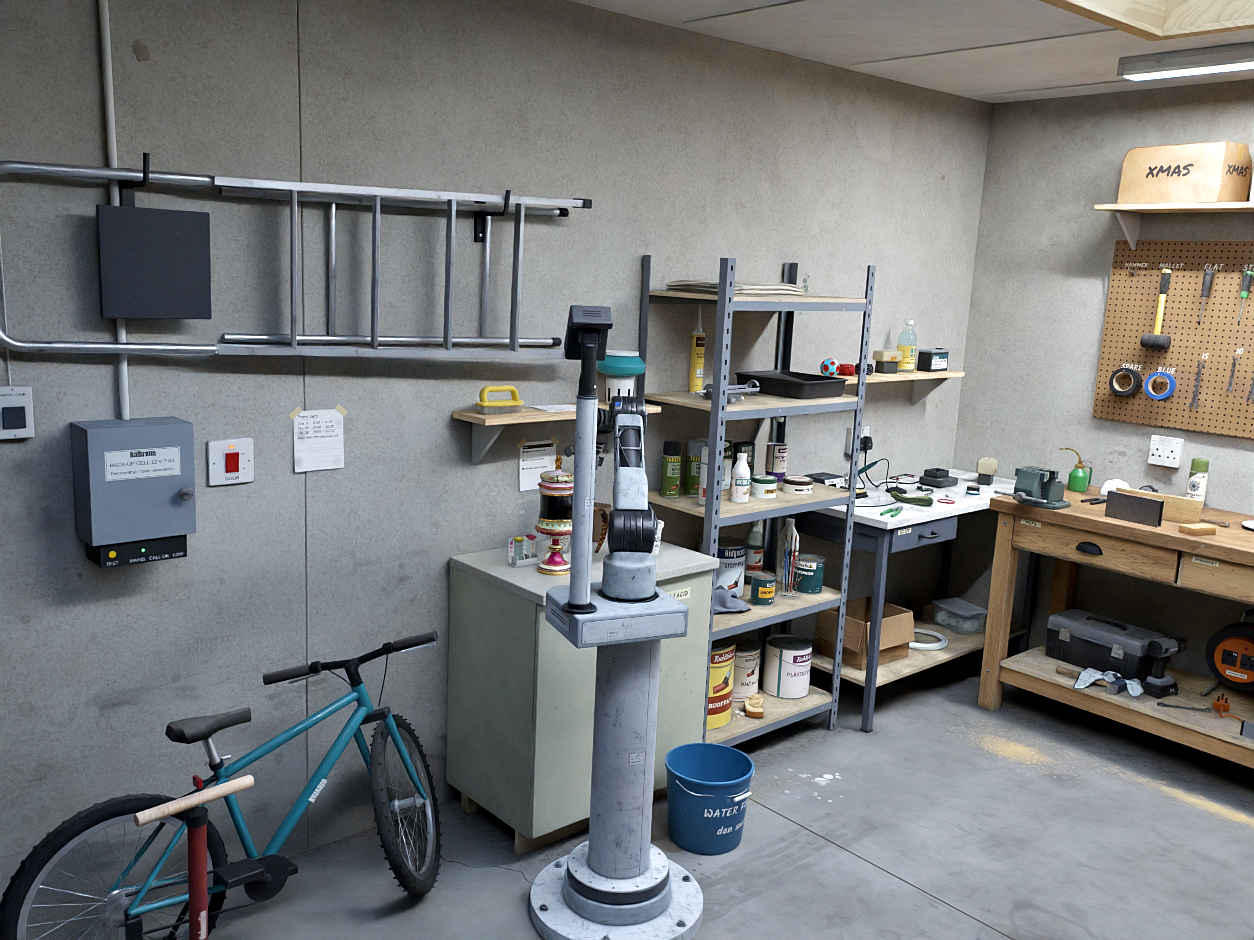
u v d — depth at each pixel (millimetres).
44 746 2725
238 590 2985
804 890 3178
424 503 3332
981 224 5082
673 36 3673
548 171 3428
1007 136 4951
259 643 3053
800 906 3099
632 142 3633
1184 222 4427
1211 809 3811
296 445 3020
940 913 3103
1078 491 4626
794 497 3954
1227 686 4372
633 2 3354
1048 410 4920
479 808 3555
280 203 2879
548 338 3515
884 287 4697
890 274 4709
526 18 3282
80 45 2516
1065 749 4225
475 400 3392
